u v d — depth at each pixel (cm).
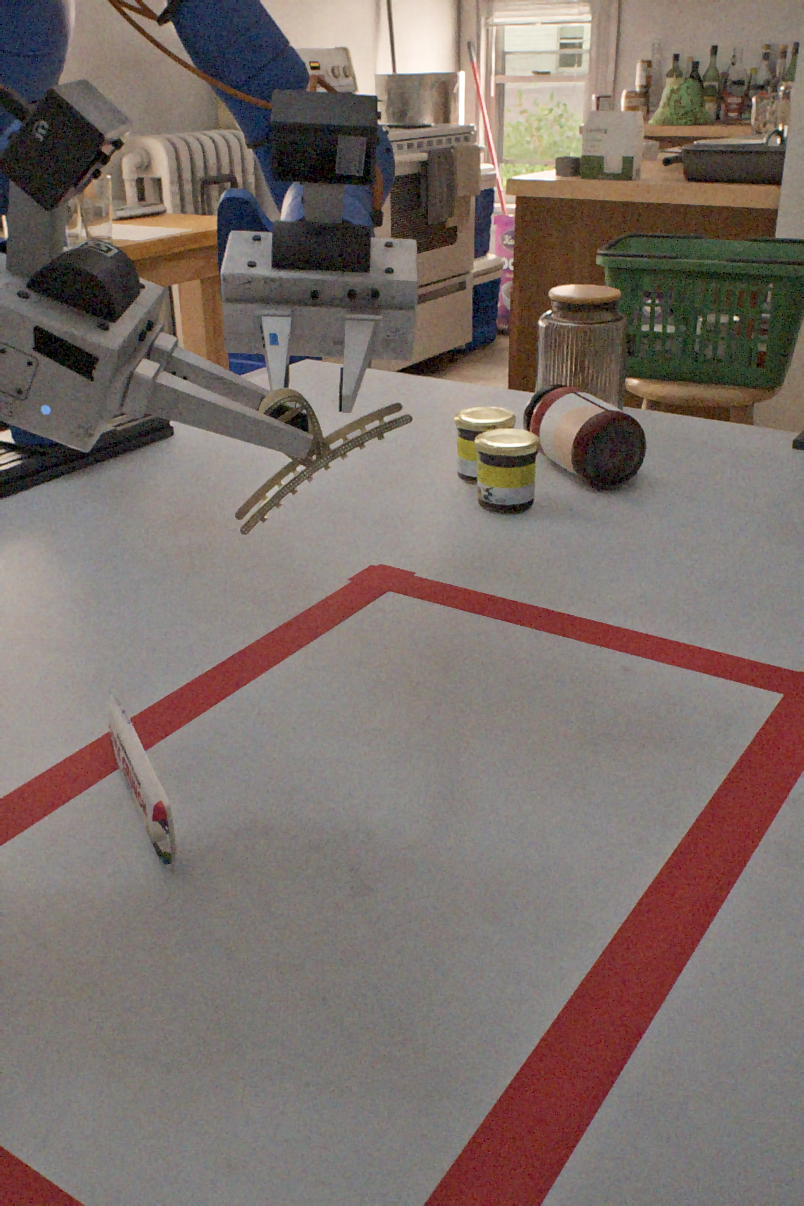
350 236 72.1
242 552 105.8
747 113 462.6
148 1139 48.0
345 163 71.2
